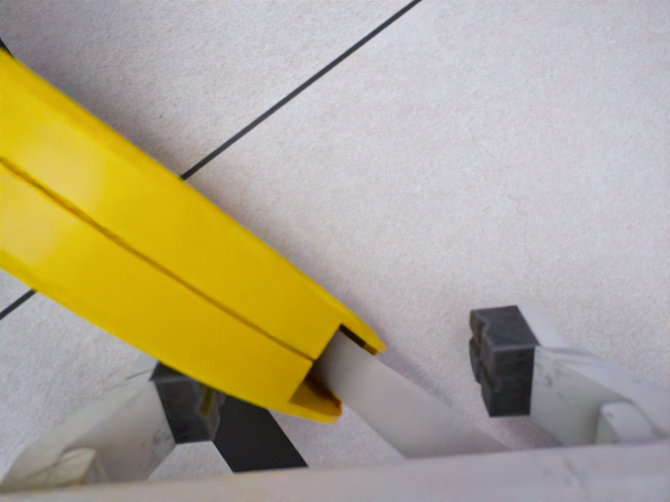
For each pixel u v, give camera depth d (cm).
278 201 18.4
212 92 19.6
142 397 9.8
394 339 17.1
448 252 17.7
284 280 7.1
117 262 6.0
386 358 17.0
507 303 17.2
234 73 19.7
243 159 18.9
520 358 9.8
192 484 6.7
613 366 8.8
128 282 6.1
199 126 19.3
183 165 19.0
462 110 18.9
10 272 5.8
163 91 19.7
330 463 16.3
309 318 7.6
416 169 18.4
